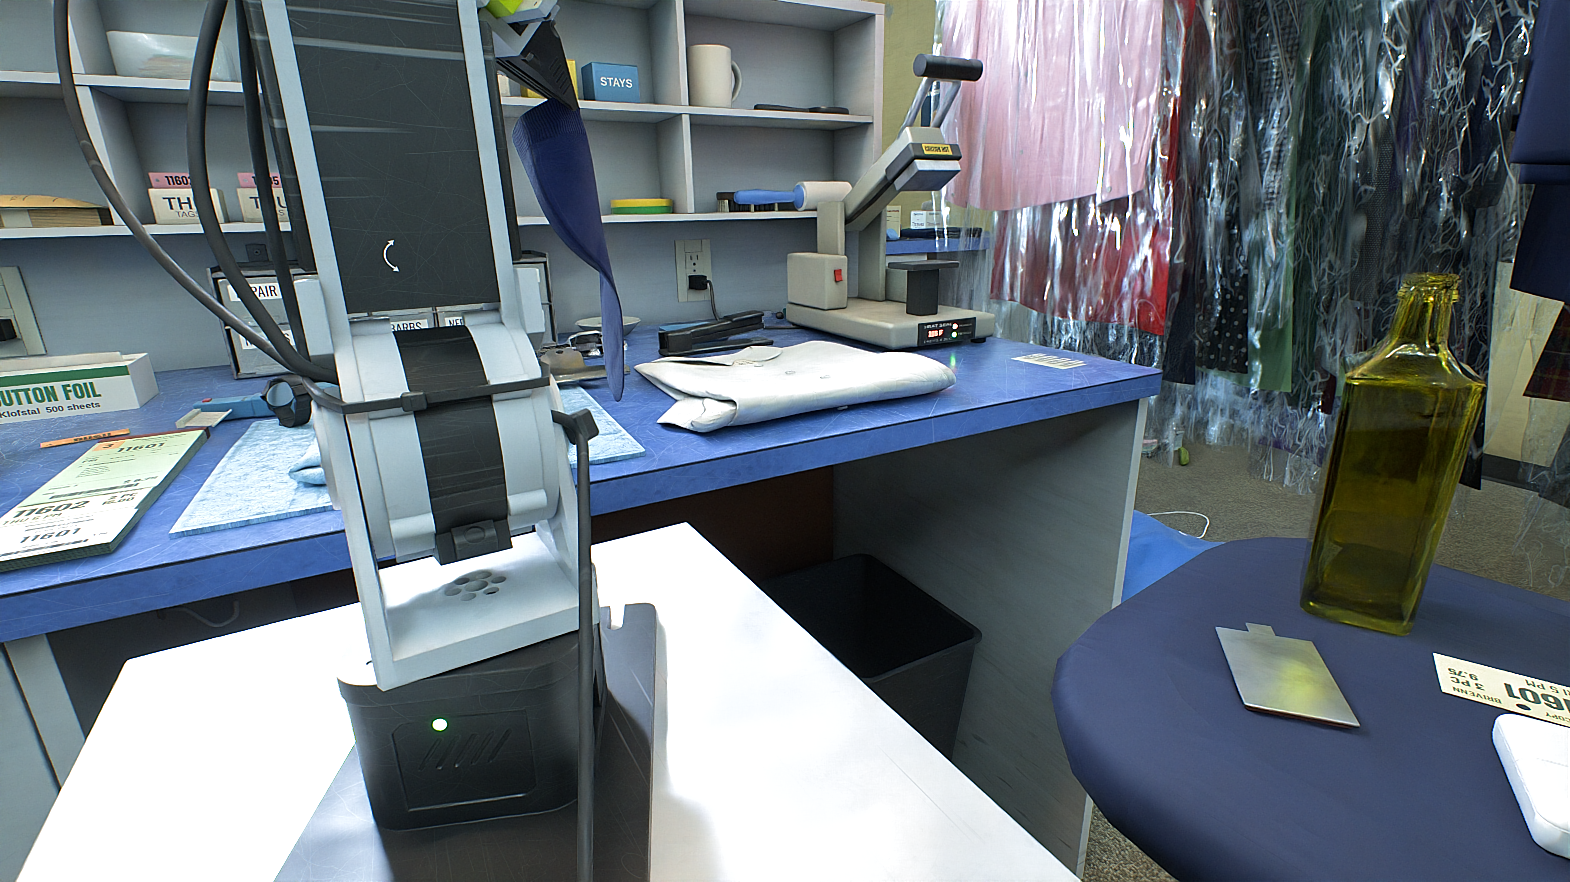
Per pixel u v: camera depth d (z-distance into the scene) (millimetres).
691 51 1156
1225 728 427
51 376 764
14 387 752
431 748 256
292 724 334
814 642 390
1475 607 547
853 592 1467
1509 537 2305
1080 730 456
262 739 325
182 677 370
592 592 273
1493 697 448
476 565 301
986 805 282
